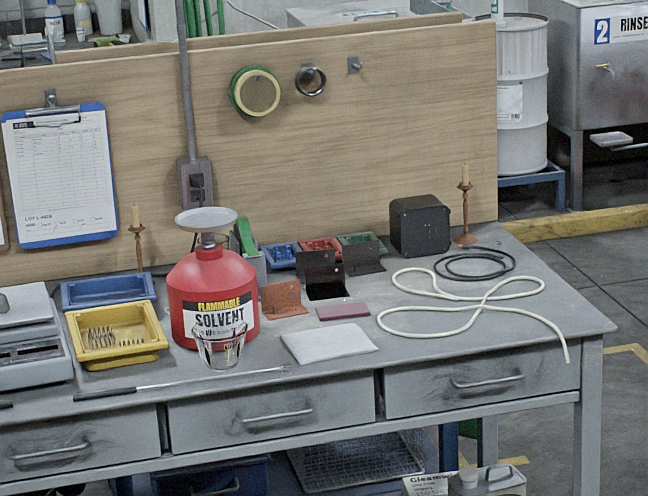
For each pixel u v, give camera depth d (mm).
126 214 3131
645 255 5559
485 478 3122
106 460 2595
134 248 3162
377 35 3133
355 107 3178
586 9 5777
